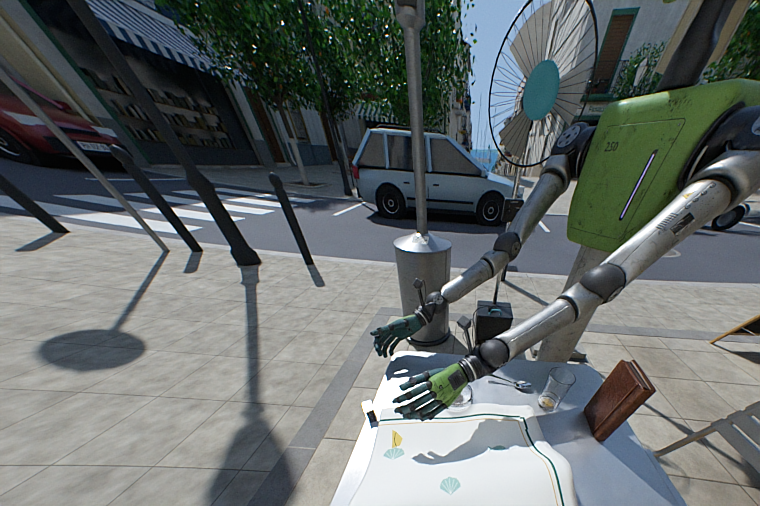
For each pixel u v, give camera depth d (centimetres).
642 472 51.5
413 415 46.6
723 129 50.6
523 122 117.7
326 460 123.3
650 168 58.6
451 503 38.2
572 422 59.9
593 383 70.9
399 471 45.1
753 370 195.9
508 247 75.8
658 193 59.5
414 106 117.0
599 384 70.7
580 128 71.6
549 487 41.8
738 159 47.6
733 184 48.8
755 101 53.6
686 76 54.1
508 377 70.9
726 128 50.3
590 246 74.8
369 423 56.6
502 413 59.8
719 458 136.9
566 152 73.1
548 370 74.2
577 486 48.4
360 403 151.3
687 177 56.8
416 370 71.3
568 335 98.8
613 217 67.0
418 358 75.5
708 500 120.0
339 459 123.9
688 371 191.3
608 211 67.5
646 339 222.9
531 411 61.7
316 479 116.4
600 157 65.9
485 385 68.0
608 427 52.5
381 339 70.3
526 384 67.7
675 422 153.3
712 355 208.5
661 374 187.0
